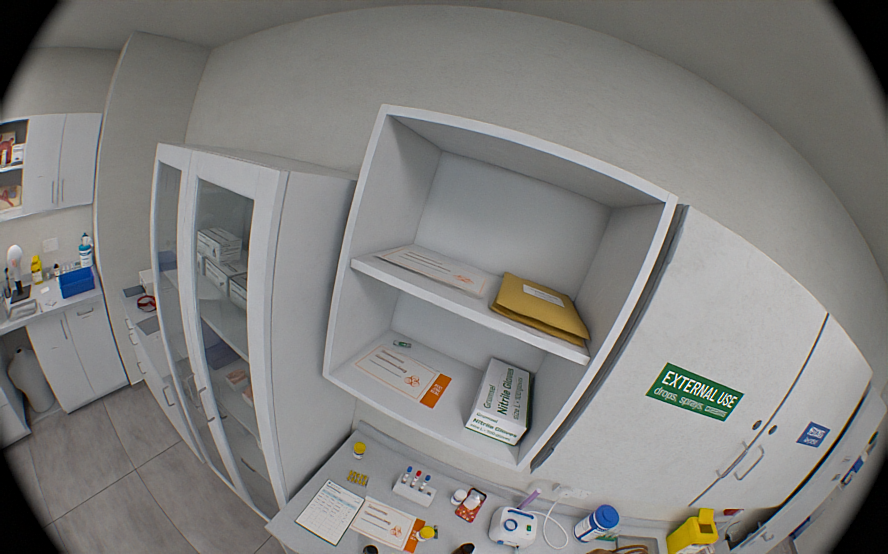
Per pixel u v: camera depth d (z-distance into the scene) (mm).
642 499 406
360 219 486
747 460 299
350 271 524
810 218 353
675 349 345
